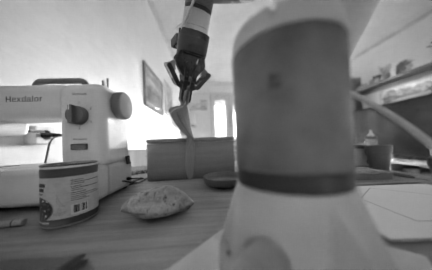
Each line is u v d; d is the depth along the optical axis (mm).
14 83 523
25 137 544
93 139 357
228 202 317
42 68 614
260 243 90
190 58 383
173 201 255
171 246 187
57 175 241
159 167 536
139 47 1515
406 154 2252
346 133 95
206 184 422
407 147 2238
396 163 2305
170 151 541
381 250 88
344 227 86
